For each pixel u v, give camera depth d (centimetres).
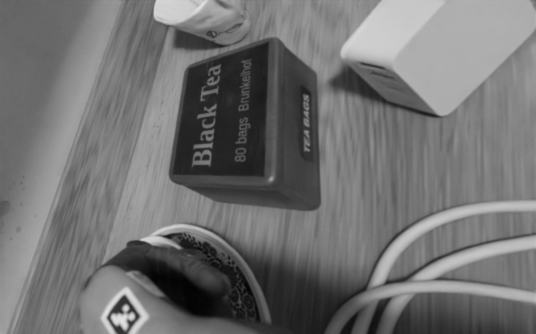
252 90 23.2
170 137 36.4
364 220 19.3
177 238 28.4
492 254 14.7
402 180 18.7
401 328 16.3
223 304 14.6
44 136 37.0
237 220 25.8
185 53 40.7
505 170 15.7
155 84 43.3
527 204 14.4
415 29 15.4
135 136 41.2
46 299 33.5
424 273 16.1
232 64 25.9
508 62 17.2
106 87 40.2
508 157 15.8
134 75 42.4
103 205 37.9
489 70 17.3
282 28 30.1
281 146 20.3
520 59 16.9
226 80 25.7
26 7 37.9
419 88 16.9
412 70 16.3
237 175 21.4
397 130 19.8
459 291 14.9
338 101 23.4
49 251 34.3
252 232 24.5
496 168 16.0
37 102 37.1
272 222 23.6
